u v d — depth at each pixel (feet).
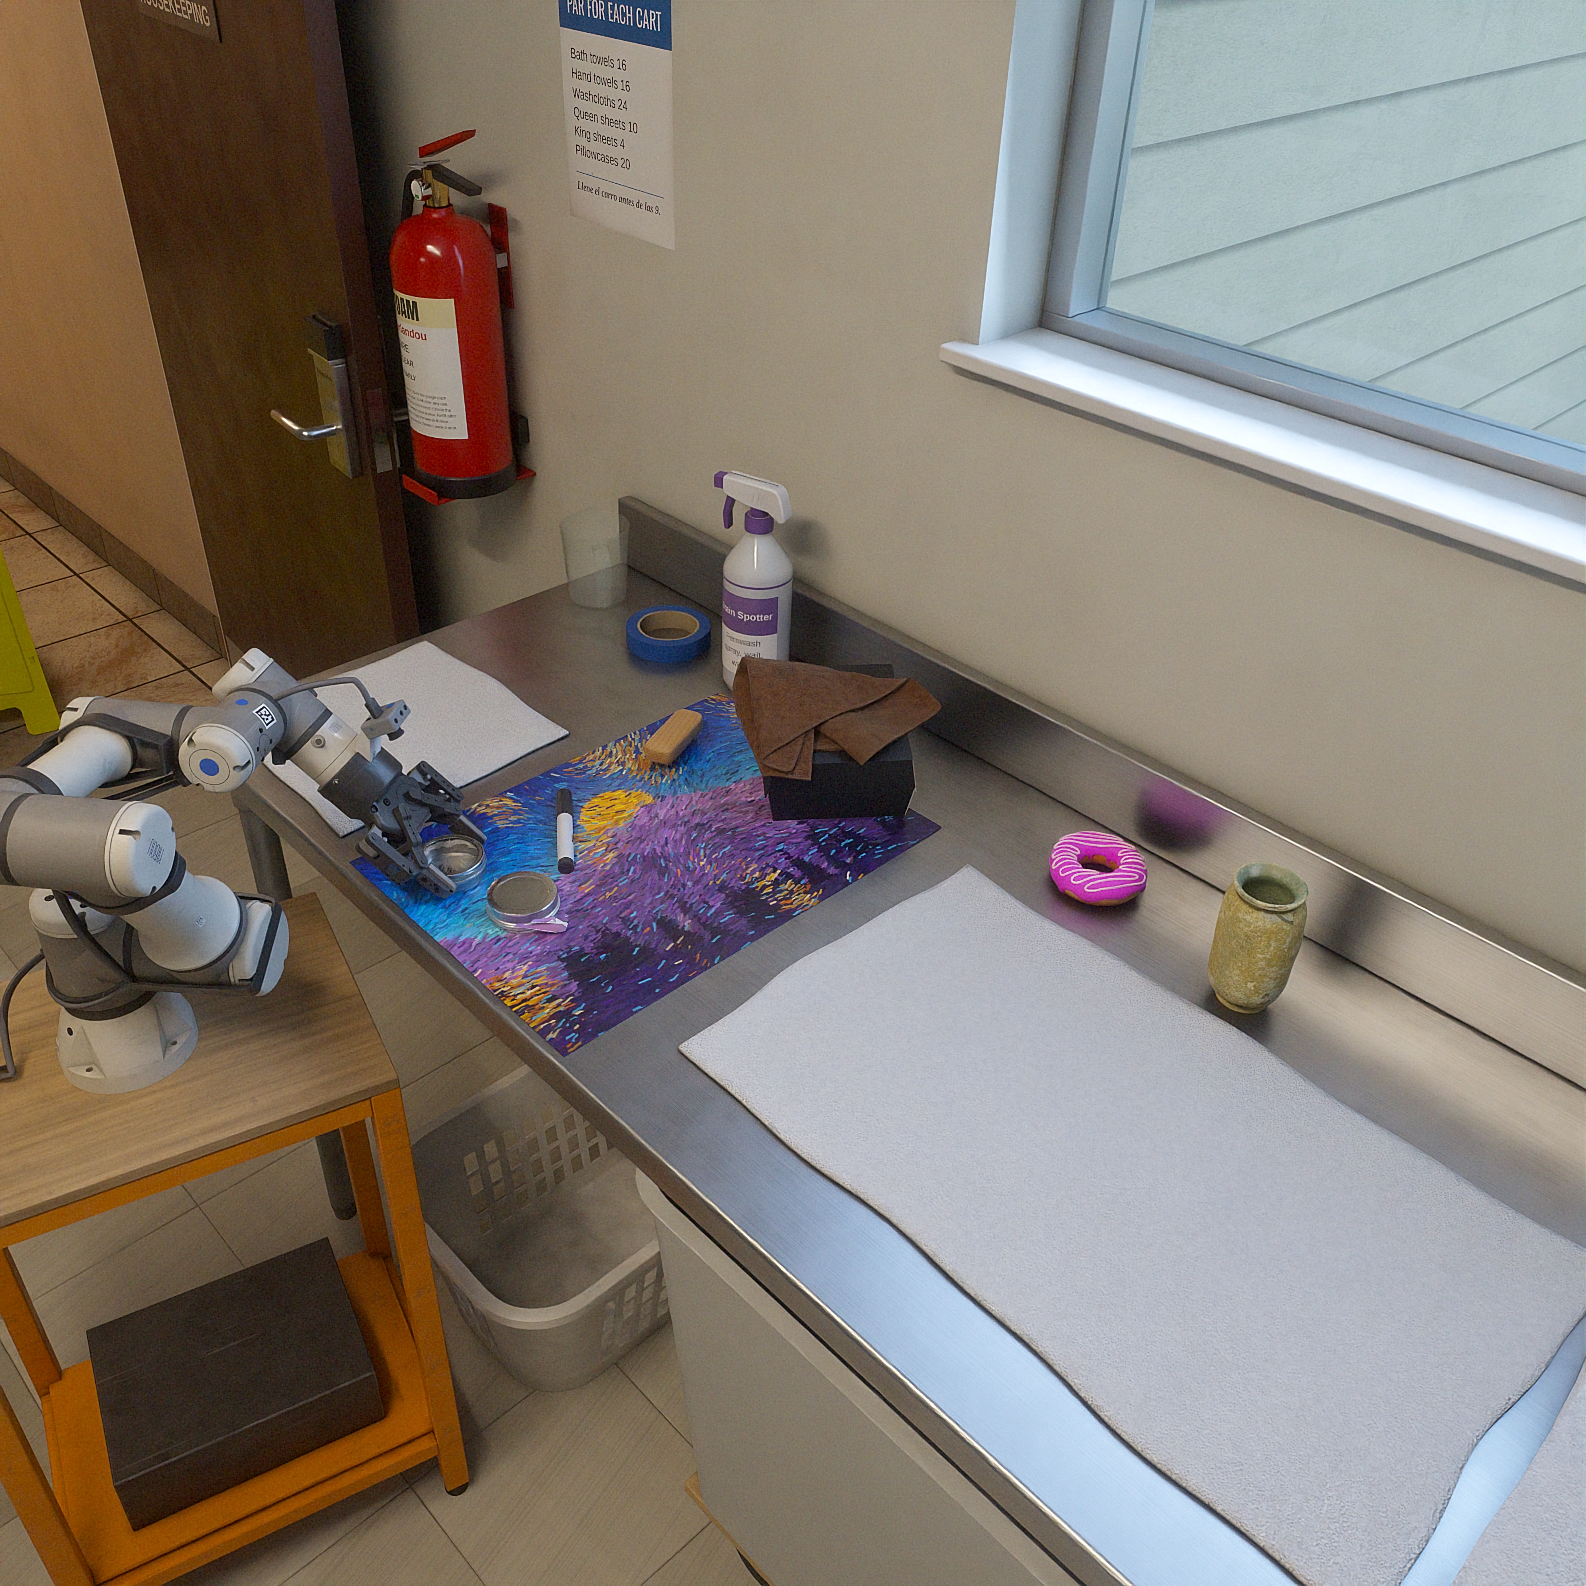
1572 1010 4.191
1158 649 4.877
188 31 7.150
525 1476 6.220
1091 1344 3.489
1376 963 4.622
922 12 4.591
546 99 6.105
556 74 5.996
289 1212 7.304
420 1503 6.110
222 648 11.680
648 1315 6.870
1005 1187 3.876
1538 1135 4.112
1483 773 4.199
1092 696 5.171
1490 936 4.319
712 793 5.346
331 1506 6.088
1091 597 5.000
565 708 5.801
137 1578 5.403
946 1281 3.641
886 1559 4.442
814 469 5.776
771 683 5.119
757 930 4.718
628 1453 6.321
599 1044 4.276
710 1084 4.160
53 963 4.395
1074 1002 4.476
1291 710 4.588
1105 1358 3.460
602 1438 6.373
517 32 6.075
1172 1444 3.286
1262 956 4.282
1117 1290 3.622
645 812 5.234
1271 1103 4.156
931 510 5.395
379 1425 5.871
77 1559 5.159
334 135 6.397
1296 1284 3.656
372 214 7.478
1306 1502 3.189
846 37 4.845
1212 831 4.900
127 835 3.654
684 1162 3.923
